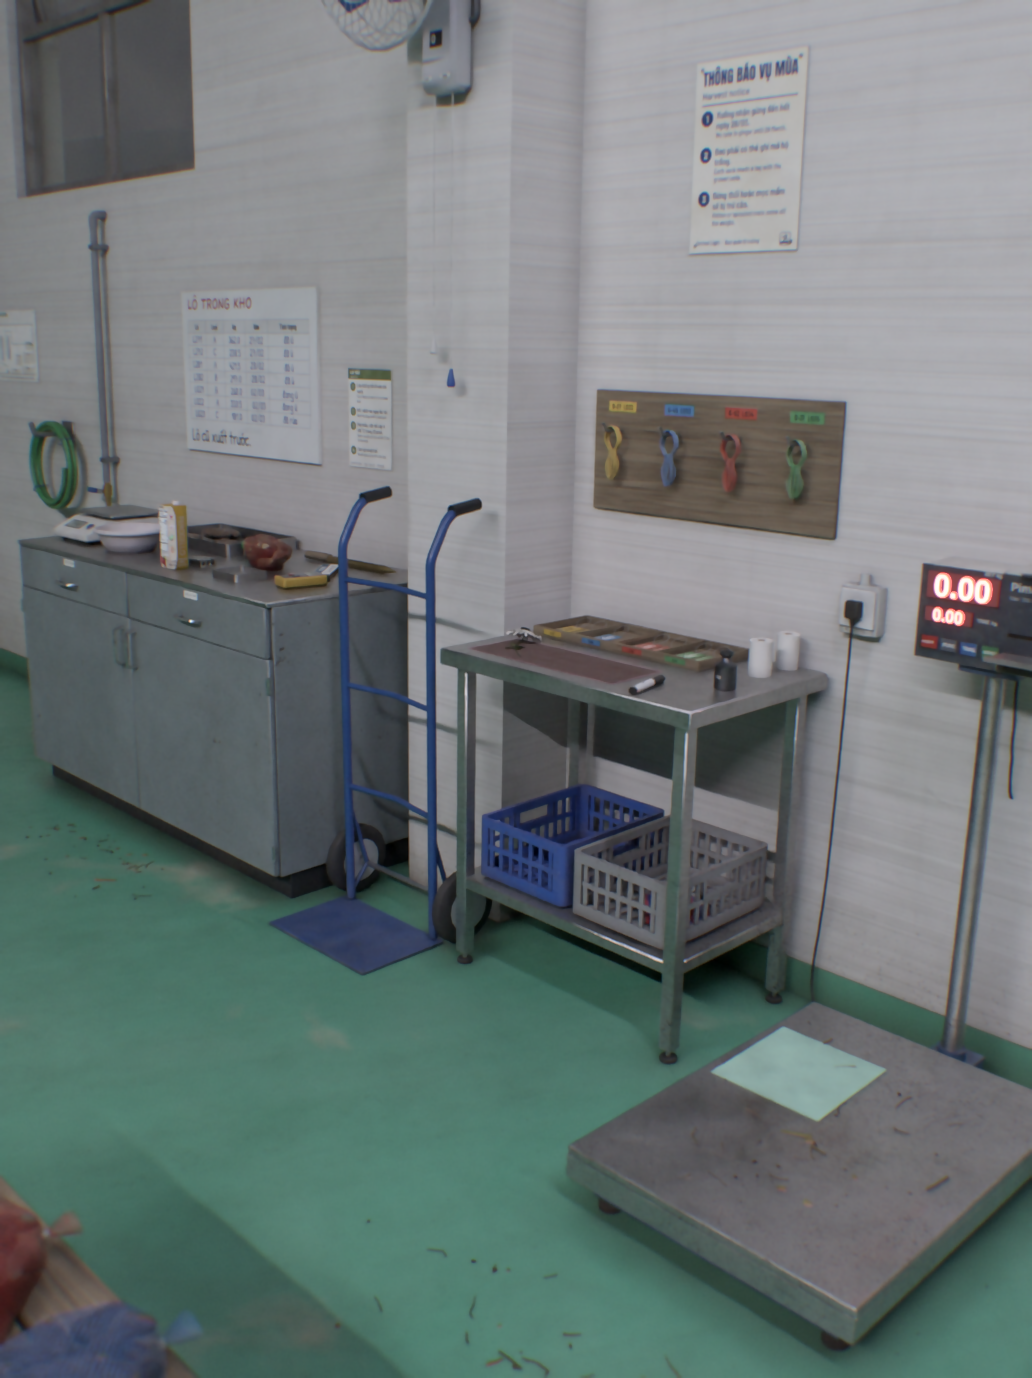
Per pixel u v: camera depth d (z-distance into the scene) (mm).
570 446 3437
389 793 3907
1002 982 2825
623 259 3230
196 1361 2021
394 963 3358
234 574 3755
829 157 2787
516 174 3126
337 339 4078
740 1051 2707
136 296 4885
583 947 3464
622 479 3336
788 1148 2377
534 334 3269
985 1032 2870
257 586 3699
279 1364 2019
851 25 2697
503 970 3330
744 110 2909
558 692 2904
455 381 3369
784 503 3004
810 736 3076
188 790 3940
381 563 4108
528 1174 2506
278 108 4096
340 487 4192
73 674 4366
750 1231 2149
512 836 3184
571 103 3204
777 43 2827
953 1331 2104
